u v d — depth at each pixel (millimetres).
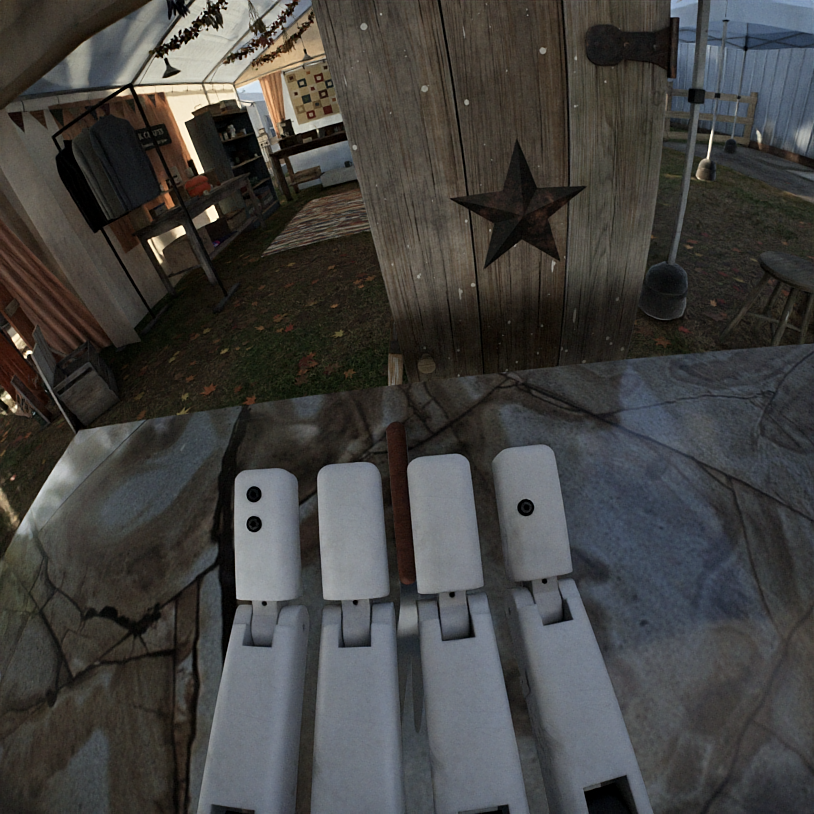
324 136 4830
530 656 59
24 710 156
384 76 347
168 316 2860
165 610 208
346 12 290
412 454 265
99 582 230
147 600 215
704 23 696
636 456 223
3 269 1835
